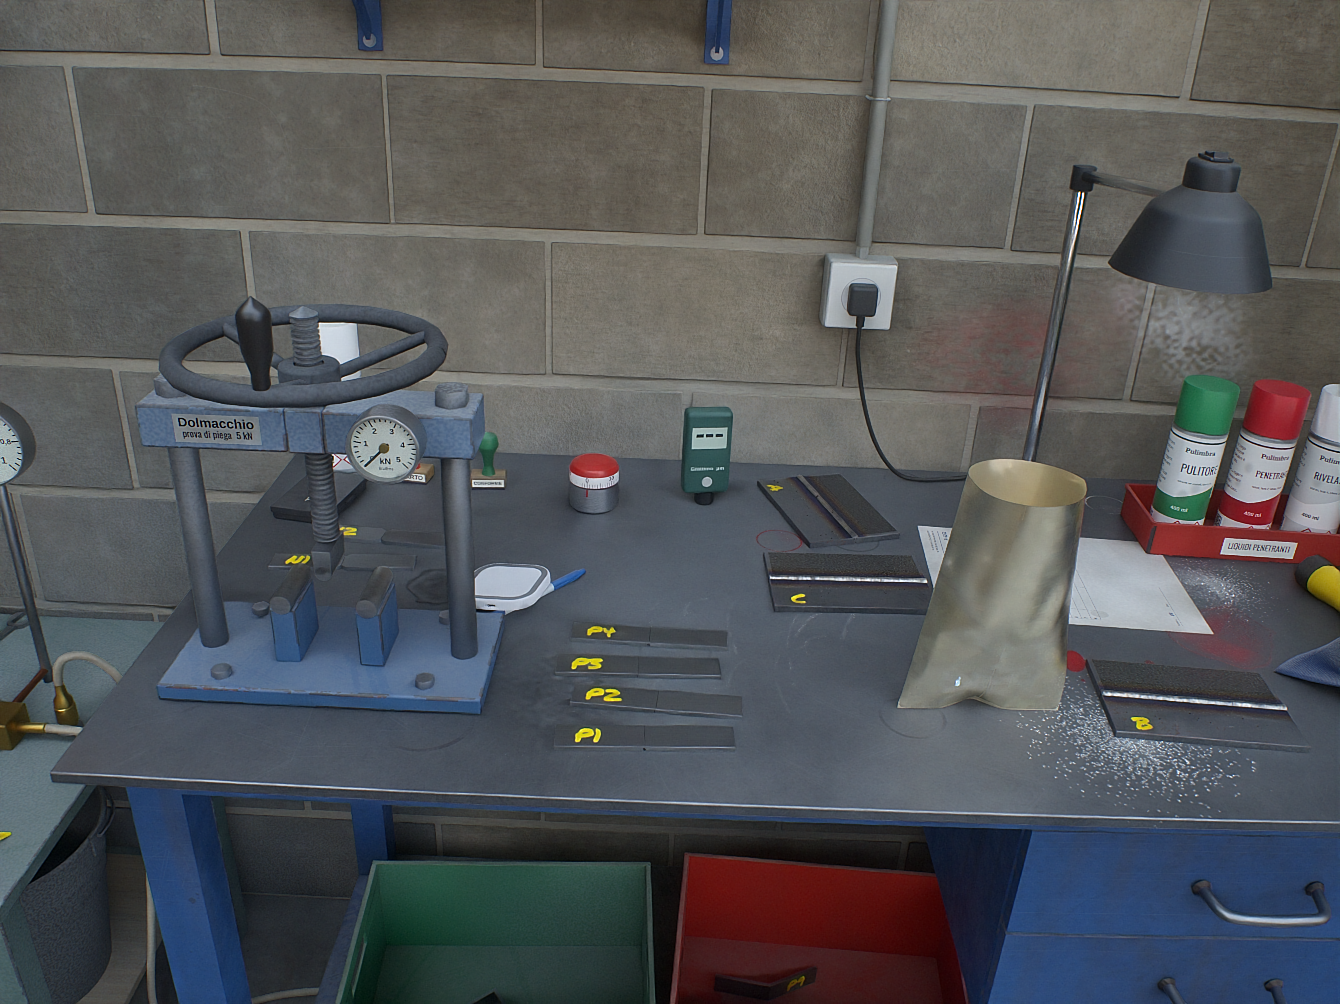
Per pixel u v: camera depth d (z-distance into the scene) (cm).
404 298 146.6
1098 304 145.7
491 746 96.7
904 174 138.7
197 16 131.3
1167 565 131.6
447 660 105.1
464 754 95.6
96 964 152.6
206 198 141.0
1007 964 105.1
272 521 132.7
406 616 111.7
